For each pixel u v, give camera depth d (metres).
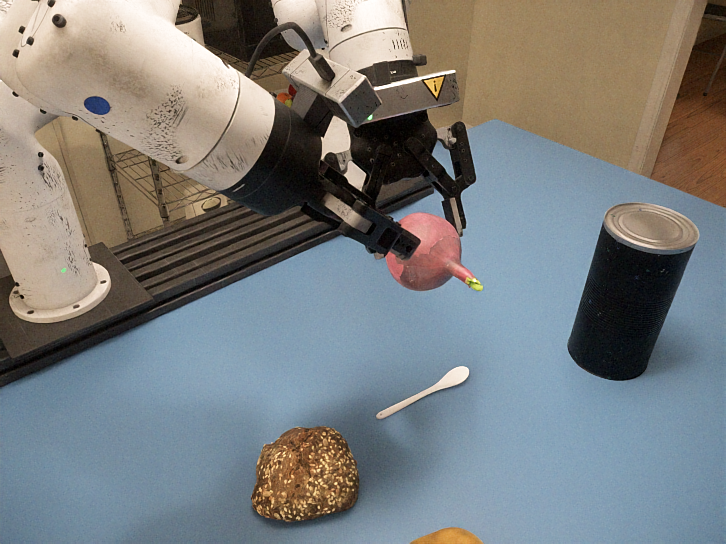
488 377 0.762
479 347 0.806
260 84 2.412
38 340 0.745
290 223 0.976
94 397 0.733
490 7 2.943
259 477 0.637
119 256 0.900
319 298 0.887
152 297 0.828
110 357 0.787
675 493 0.632
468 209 1.093
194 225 0.970
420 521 0.605
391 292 0.899
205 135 0.356
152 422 0.703
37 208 0.699
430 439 0.685
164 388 0.745
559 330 0.834
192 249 0.915
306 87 0.419
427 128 0.557
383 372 0.768
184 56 0.339
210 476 0.645
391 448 0.675
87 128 2.047
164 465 0.656
